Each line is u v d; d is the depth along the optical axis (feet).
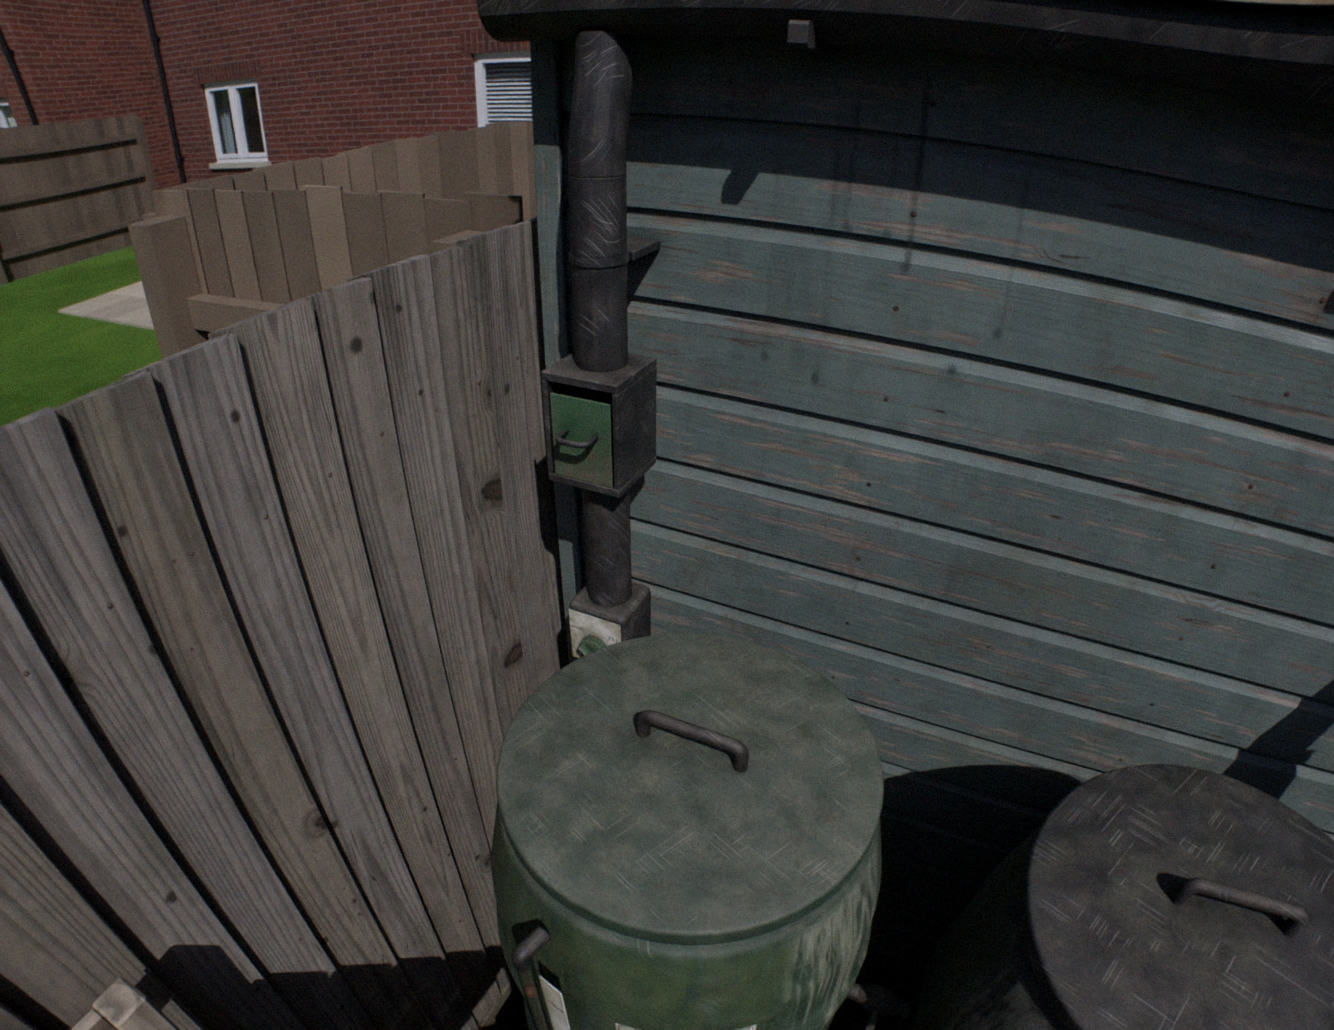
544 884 2.411
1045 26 1.913
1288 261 2.234
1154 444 2.757
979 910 2.713
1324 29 1.890
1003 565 3.297
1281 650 2.896
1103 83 2.227
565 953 2.489
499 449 3.910
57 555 1.884
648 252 3.116
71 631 1.976
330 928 3.423
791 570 3.805
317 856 3.220
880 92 2.552
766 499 3.650
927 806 4.229
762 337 3.245
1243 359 2.456
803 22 2.172
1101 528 3.018
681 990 2.386
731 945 2.342
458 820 4.362
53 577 1.890
